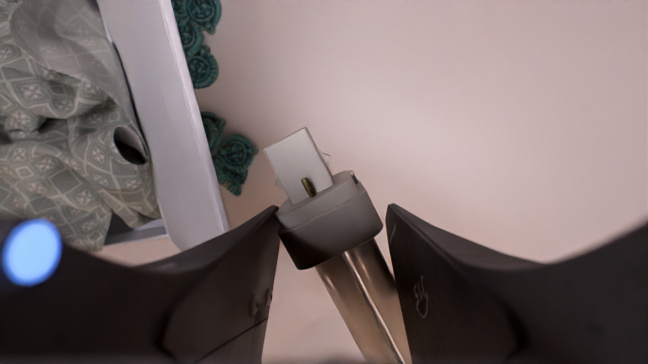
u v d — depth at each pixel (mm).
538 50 286
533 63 288
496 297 56
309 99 306
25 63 245
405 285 113
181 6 287
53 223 284
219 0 292
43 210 291
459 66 292
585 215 308
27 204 292
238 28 298
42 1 242
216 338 73
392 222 128
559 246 315
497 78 292
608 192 303
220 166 305
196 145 138
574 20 280
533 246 317
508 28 284
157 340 51
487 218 315
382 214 321
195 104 133
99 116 280
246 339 96
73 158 254
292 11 293
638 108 289
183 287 59
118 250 346
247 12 296
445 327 78
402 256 115
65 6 252
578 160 300
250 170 321
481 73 292
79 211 298
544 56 286
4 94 246
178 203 210
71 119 271
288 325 349
